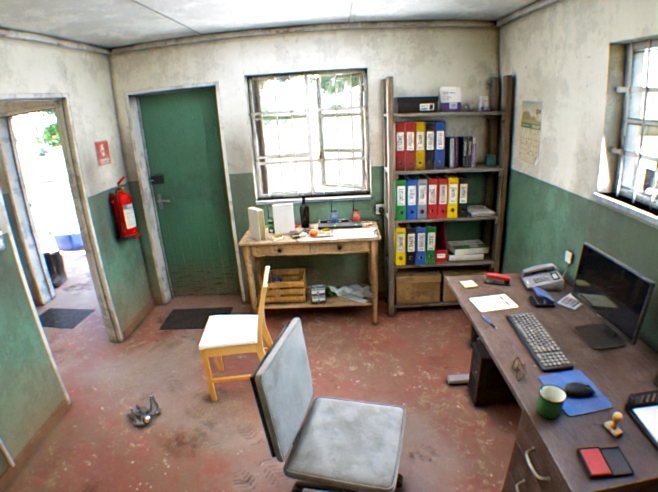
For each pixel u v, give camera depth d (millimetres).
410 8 2507
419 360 2781
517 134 2798
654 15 1322
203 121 3383
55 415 2229
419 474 1863
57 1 1627
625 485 916
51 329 3373
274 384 1391
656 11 1307
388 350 2924
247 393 2536
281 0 2184
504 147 2901
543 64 2310
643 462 971
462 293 2119
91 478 1846
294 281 3241
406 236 3175
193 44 3004
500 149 2966
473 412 2245
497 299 2023
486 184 3321
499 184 3035
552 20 2125
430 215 3120
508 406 2259
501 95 3022
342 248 3073
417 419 2235
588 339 1586
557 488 1045
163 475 1898
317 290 3240
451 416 2233
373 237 2996
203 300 3867
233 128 3228
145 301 3630
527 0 2212
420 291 3346
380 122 3192
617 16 1551
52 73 2340
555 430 1155
